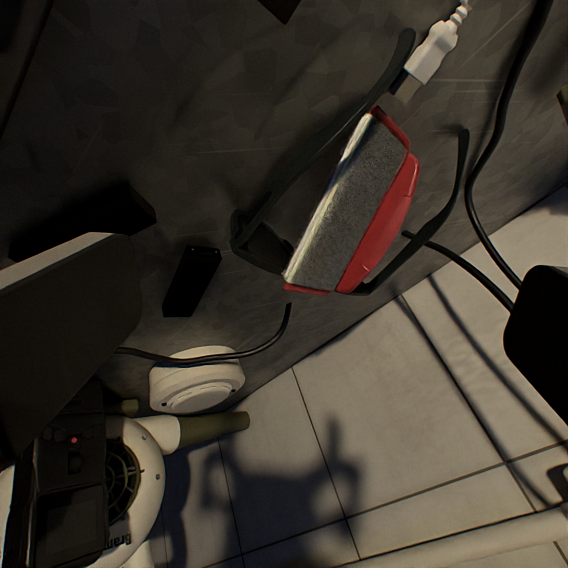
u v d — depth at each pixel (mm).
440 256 372
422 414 372
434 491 348
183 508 589
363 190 197
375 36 156
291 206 228
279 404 504
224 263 254
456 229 334
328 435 440
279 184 159
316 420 457
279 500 466
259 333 374
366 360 430
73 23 118
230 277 271
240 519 502
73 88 133
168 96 147
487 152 241
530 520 284
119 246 66
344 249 216
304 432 465
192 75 144
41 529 231
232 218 194
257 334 374
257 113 167
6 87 108
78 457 271
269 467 490
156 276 239
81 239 62
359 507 393
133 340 297
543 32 185
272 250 218
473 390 346
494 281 356
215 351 355
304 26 143
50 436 266
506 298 226
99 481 276
